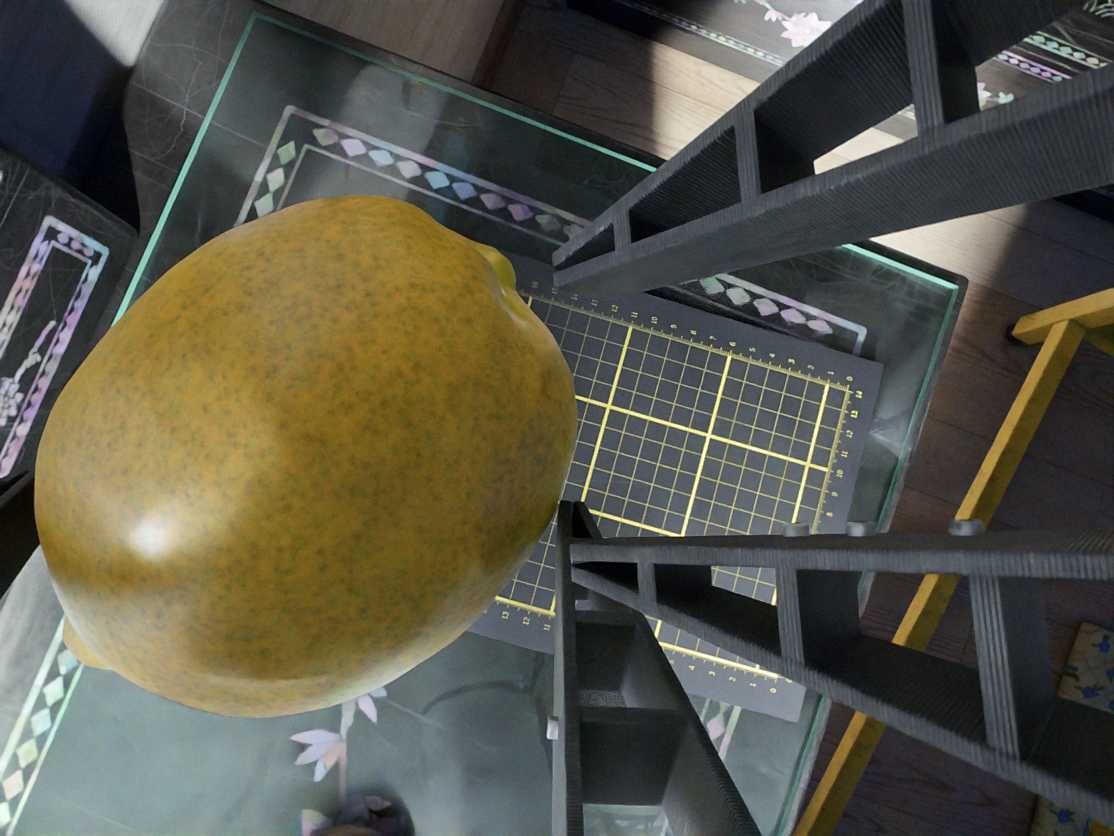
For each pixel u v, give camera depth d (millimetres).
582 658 100
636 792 90
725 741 340
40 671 324
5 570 109
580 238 81
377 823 327
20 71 305
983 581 51
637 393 344
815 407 349
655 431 343
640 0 979
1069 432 1104
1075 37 790
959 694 59
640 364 345
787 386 349
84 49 334
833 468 347
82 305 316
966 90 63
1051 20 65
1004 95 907
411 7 706
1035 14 64
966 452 1091
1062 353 970
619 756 86
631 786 90
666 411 344
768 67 1076
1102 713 60
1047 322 1015
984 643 51
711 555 68
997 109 51
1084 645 1057
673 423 344
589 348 344
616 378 344
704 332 349
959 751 52
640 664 95
